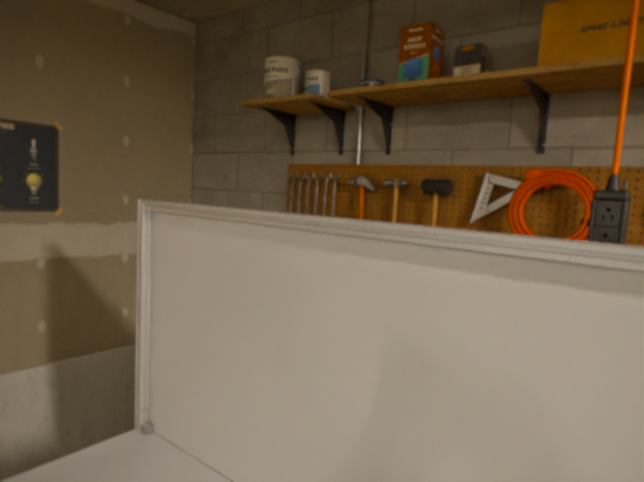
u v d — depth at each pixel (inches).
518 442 29.82
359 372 37.09
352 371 37.50
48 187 86.11
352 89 66.02
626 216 28.28
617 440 26.46
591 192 54.17
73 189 89.57
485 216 65.06
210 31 102.61
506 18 63.01
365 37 76.28
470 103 66.71
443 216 69.01
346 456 38.31
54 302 89.24
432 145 70.70
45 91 84.02
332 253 38.11
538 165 61.35
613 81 52.15
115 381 97.46
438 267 32.54
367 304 36.29
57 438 88.59
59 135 86.61
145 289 54.32
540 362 28.76
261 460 44.57
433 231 31.36
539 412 28.95
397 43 73.62
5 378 82.49
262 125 93.73
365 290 36.34
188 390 51.13
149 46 97.97
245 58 95.93
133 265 100.74
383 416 35.93
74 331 92.73
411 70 64.08
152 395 55.57
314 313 39.61
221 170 102.54
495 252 28.94
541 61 51.07
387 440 35.82
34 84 82.57
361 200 76.18
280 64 78.82
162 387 54.19
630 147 54.95
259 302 43.62
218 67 101.51
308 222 38.31
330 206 82.39
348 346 37.61
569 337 27.70
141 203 52.75
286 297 41.49
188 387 51.10
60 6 84.33
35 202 84.74
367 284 36.20
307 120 86.17
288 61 78.99
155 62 99.38
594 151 57.22
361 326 36.74
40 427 86.43
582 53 48.45
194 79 107.30
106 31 90.96
